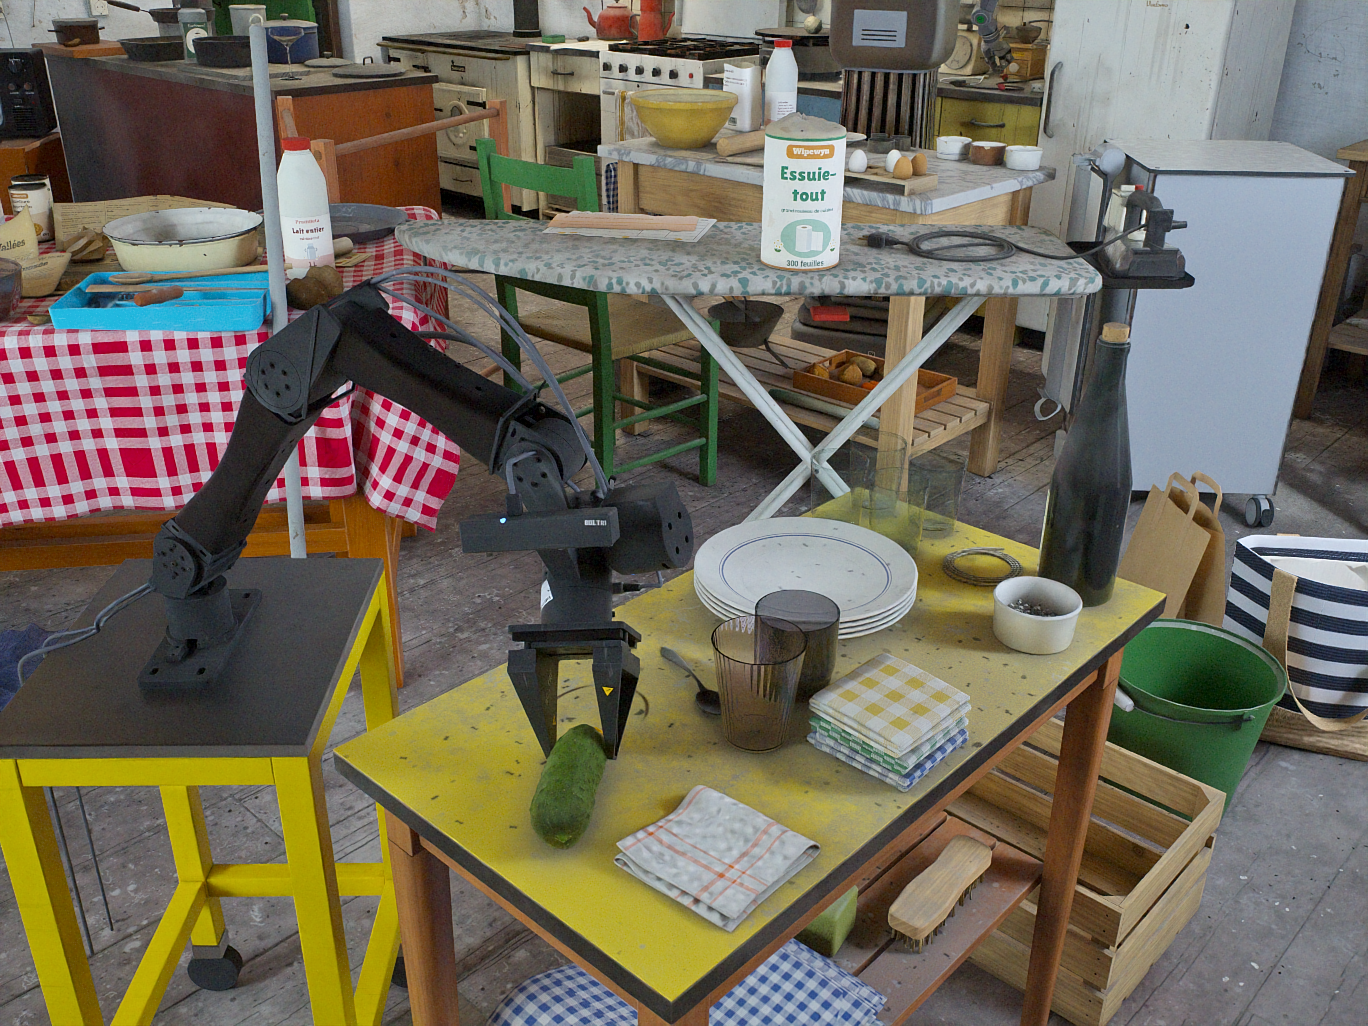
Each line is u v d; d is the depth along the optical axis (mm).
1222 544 2444
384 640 1526
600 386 2974
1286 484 3398
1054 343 3180
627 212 3412
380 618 1512
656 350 3702
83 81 4788
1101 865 2007
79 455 2094
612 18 5761
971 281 1993
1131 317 2939
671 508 1063
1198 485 3114
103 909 1919
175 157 4469
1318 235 2839
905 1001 1381
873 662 1164
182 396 2081
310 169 2246
